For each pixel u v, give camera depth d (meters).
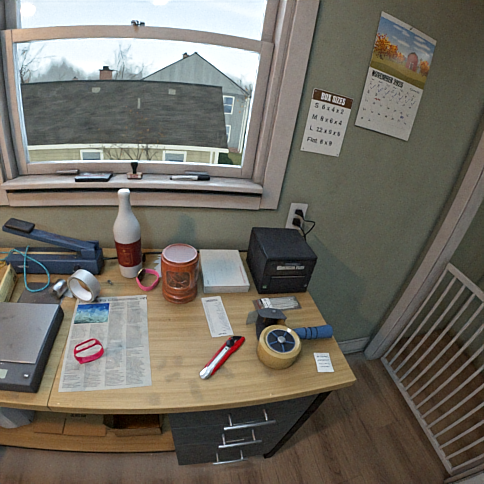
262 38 0.679
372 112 0.804
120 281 0.765
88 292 0.689
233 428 0.566
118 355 0.552
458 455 1.068
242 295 0.801
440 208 1.146
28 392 0.414
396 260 1.293
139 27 0.571
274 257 0.744
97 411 0.443
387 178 0.983
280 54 0.659
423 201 1.095
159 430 0.928
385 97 0.776
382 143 0.887
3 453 0.813
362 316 1.528
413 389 1.488
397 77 0.737
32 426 0.834
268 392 0.536
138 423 0.981
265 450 0.944
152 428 0.864
